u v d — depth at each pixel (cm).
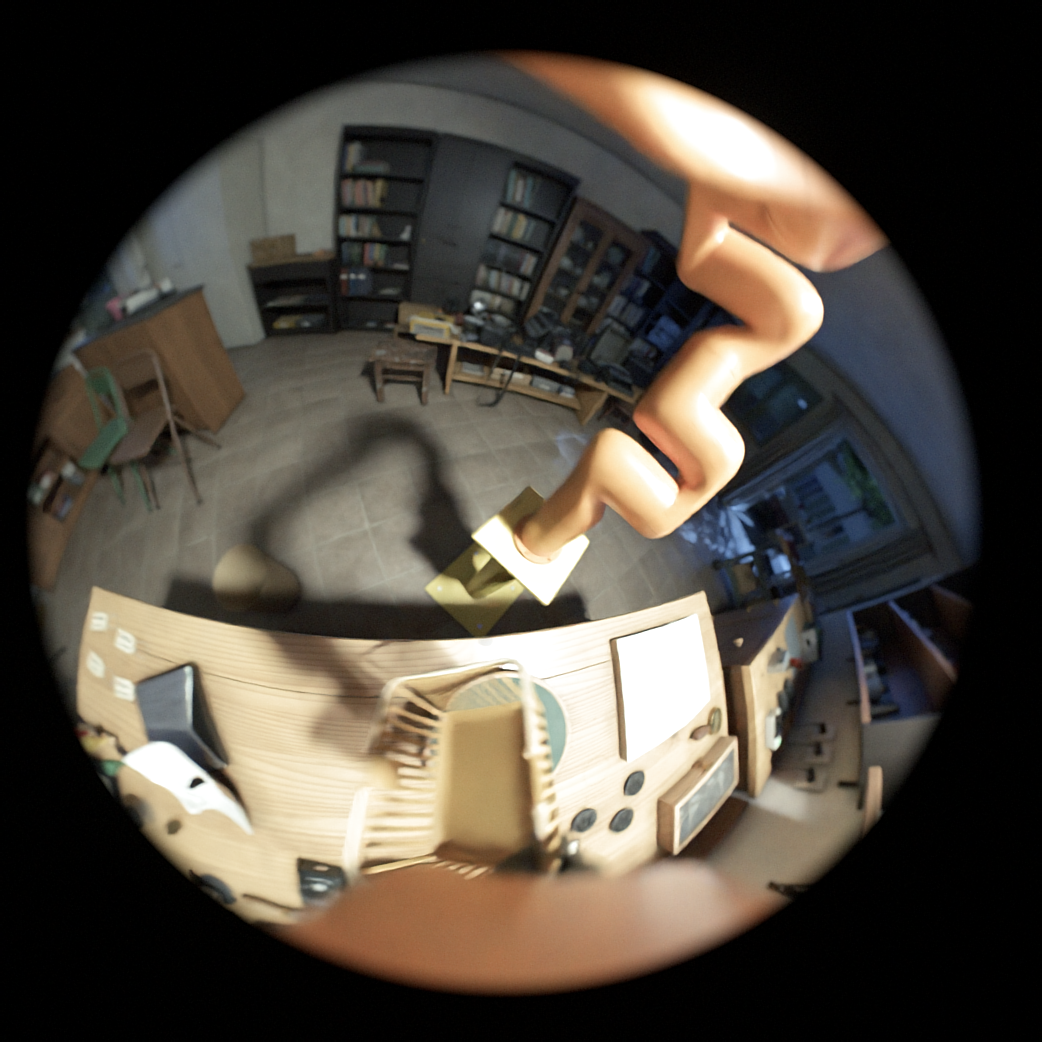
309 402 126.0
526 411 193.9
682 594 158.5
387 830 7.3
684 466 24.0
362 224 89.0
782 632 51.0
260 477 93.1
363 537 103.1
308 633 75.1
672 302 168.0
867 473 109.2
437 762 14.8
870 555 81.9
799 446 161.6
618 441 25.7
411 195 83.6
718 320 187.2
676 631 40.9
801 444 163.8
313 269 103.9
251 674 17.3
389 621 90.8
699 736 29.5
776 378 176.8
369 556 100.3
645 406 23.2
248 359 122.5
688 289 161.4
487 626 103.0
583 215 96.9
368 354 169.7
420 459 134.5
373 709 21.9
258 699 16.2
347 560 95.6
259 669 18.1
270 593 58.6
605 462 26.2
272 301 116.9
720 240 7.7
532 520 45.3
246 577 63.9
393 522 111.8
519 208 100.9
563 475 169.2
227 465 86.2
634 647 35.8
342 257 111.4
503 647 31.4
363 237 100.0
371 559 100.0
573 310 187.4
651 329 208.4
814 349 108.4
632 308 186.4
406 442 136.9
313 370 140.6
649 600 143.5
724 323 188.2
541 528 42.1
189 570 57.8
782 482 220.6
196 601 54.9
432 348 134.0
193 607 53.1
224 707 13.2
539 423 191.4
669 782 25.1
